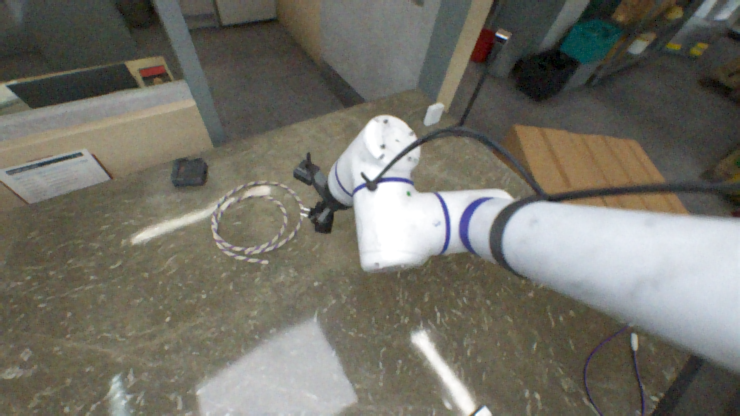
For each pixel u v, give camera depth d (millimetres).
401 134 456
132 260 776
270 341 702
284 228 872
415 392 675
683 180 2528
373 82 2082
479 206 390
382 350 718
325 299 774
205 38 2975
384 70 1933
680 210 1596
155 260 783
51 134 847
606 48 2911
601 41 2720
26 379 611
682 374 768
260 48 2982
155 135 991
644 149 2722
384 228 407
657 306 182
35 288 712
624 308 205
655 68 3734
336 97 2606
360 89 2251
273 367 673
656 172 1760
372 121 442
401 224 409
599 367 752
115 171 1009
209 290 754
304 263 825
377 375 686
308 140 1106
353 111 1234
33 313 681
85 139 887
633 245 200
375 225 413
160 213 864
